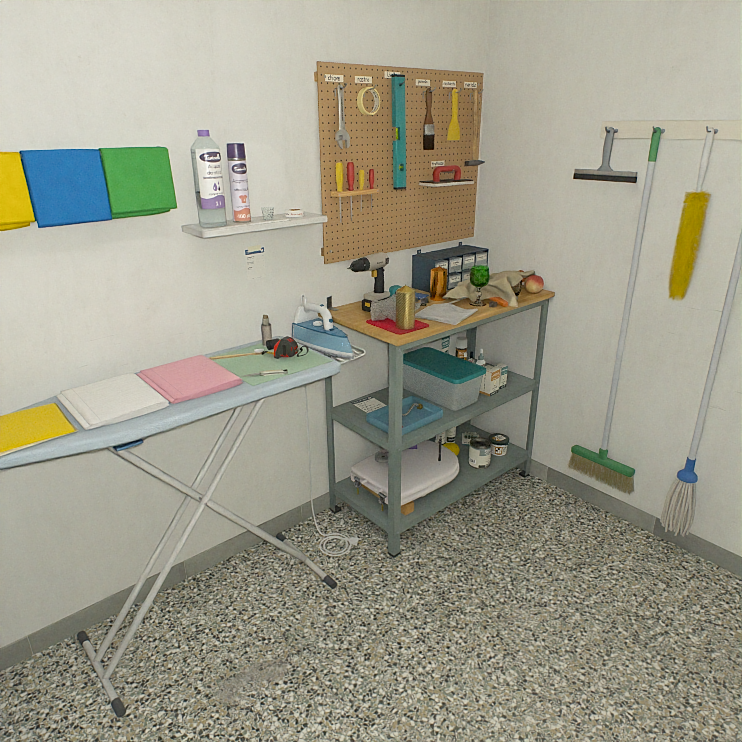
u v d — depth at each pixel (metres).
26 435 1.440
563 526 2.506
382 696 1.770
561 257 2.460
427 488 2.425
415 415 2.369
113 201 1.621
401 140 2.220
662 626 2.007
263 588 2.185
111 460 1.909
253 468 2.301
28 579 1.842
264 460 2.325
